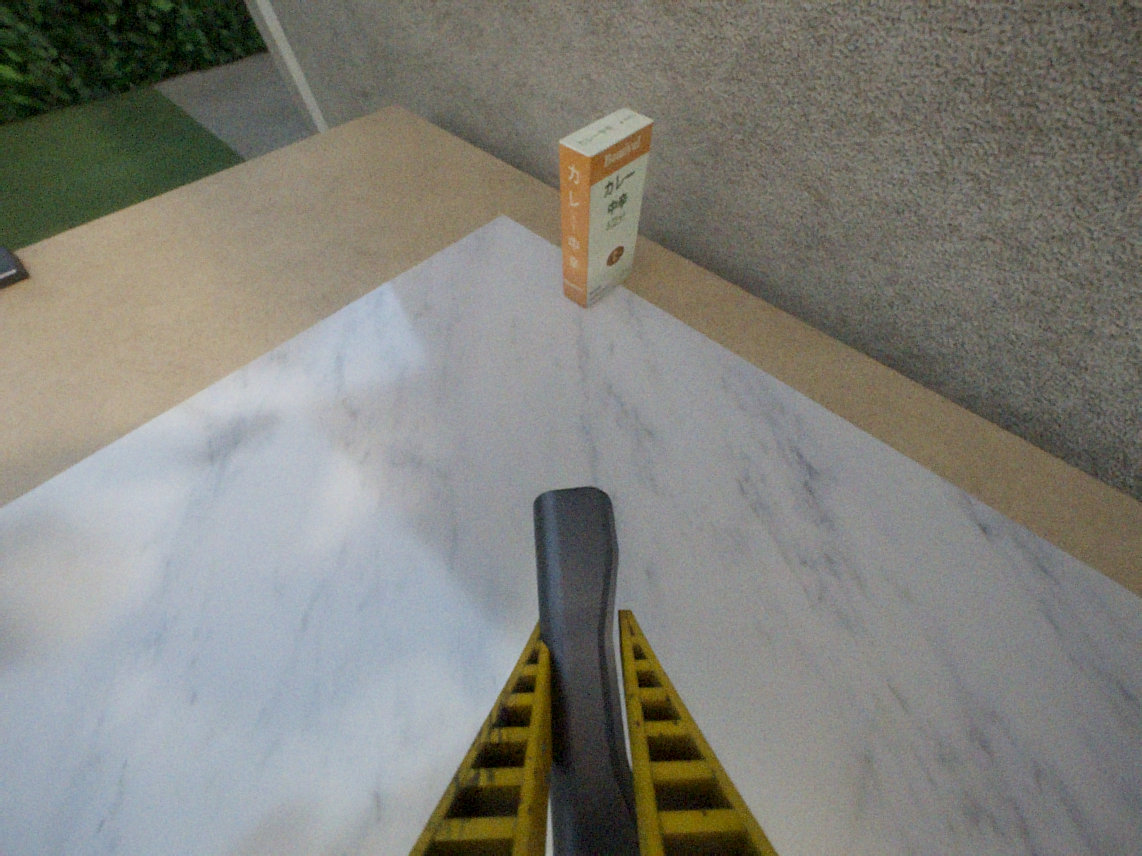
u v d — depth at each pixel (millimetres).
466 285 451
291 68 1018
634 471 337
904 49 305
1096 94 262
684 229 538
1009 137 298
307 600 283
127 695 254
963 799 233
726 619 280
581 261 384
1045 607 286
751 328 424
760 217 460
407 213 522
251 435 350
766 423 362
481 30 555
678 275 466
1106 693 260
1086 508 326
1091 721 253
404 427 356
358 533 308
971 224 343
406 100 775
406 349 402
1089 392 361
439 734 246
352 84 870
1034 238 323
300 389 376
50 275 454
